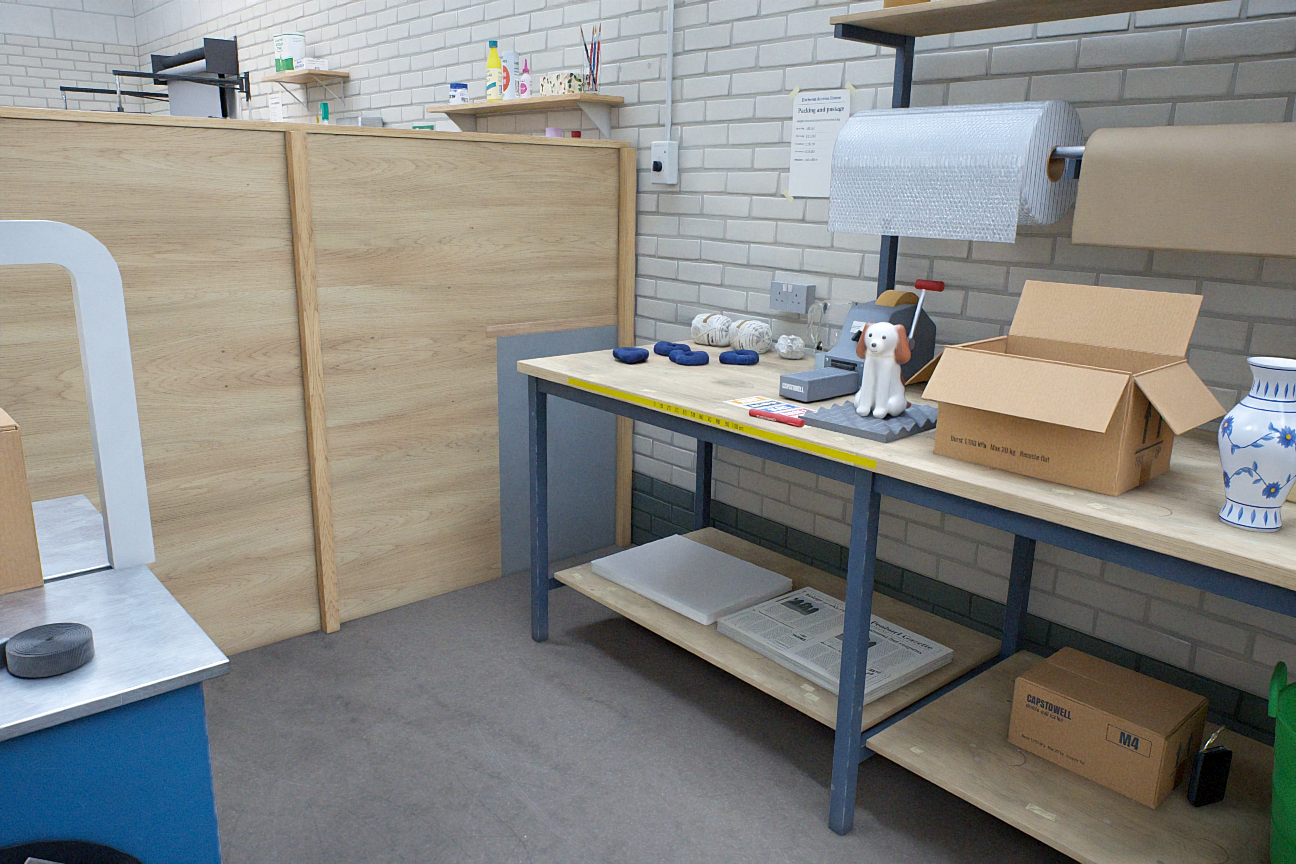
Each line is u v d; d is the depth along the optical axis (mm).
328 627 2974
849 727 2025
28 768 1143
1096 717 1914
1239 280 2027
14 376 2332
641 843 2058
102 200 2378
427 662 2813
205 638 1315
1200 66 2019
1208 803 1870
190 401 2612
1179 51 2047
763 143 2960
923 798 2229
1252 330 2022
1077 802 1873
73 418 2434
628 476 3676
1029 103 2008
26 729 1115
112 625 1347
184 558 2687
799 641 2447
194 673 1231
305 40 5383
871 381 2048
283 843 2037
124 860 1232
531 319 3288
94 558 1581
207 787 1295
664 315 3430
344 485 2959
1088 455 1636
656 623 2602
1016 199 1999
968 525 2614
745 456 3225
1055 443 1675
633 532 3763
